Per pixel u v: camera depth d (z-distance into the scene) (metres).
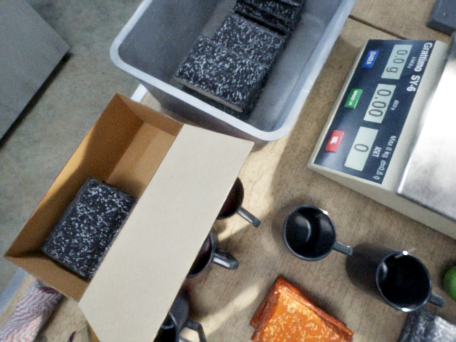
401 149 0.339
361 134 0.368
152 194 0.286
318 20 0.478
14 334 0.320
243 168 0.418
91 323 0.247
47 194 0.300
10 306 0.371
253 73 0.340
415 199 0.303
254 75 0.339
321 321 0.315
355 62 0.432
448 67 0.343
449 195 0.303
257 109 0.439
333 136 0.382
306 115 0.440
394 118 0.358
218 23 0.479
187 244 0.232
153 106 0.443
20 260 0.290
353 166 0.354
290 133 0.433
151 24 0.344
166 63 0.417
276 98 0.444
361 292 0.376
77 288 0.293
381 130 0.358
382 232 0.396
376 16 0.487
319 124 0.436
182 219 0.248
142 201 0.289
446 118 0.326
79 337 0.362
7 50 1.096
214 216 0.231
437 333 0.312
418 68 0.373
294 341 0.307
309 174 0.416
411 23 0.484
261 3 0.398
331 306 0.372
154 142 0.426
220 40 0.399
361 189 0.373
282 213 0.347
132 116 0.385
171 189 0.274
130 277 0.248
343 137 0.378
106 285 0.259
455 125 0.324
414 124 0.347
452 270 0.359
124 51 0.322
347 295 0.375
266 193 0.409
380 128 0.360
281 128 0.286
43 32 1.202
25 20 1.107
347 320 0.368
